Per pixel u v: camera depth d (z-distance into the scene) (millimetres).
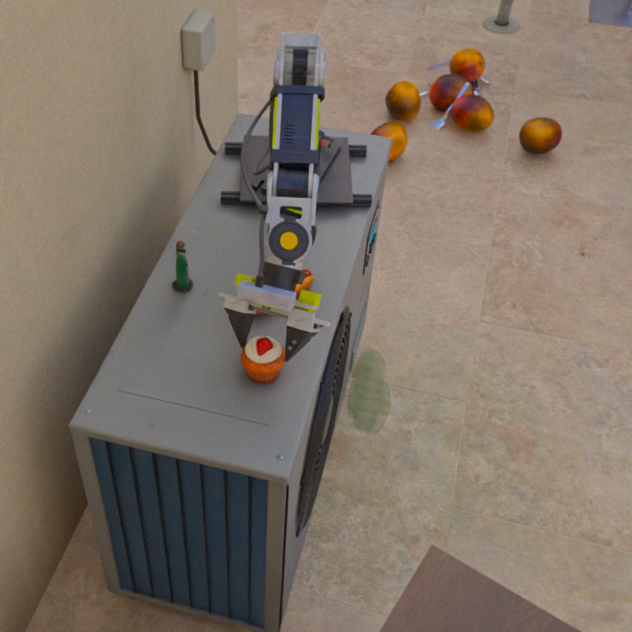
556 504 2030
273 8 3682
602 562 1933
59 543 1890
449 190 2841
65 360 1710
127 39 1690
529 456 2121
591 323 2432
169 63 1943
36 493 1710
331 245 1718
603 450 2137
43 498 1750
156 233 2090
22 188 1400
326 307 1598
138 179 1898
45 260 1533
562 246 2655
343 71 3343
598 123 3110
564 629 1368
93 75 1573
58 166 1508
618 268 2589
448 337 2389
